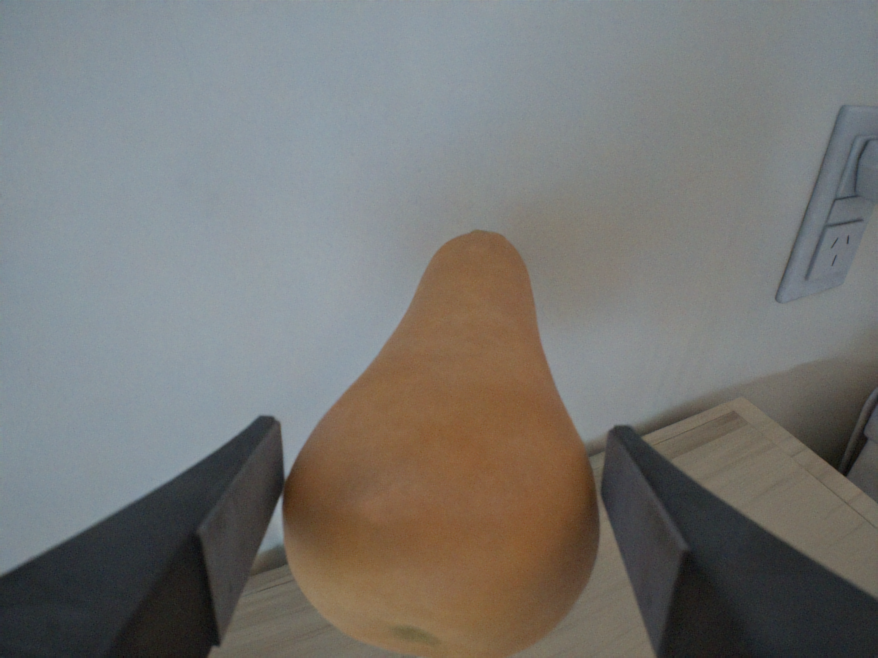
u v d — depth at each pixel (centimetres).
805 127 28.3
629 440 11.8
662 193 25.9
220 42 15.1
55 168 14.7
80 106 14.3
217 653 21.5
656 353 32.0
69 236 15.8
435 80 18.5
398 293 22.1
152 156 15.8
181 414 20.4
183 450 21.2
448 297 15.1
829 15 25.1
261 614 23.2
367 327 22.3
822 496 30.0
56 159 14.6
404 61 17.7
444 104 19.1
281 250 19.1
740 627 6.7
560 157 22.3
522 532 10.4
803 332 39.8
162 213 16.7
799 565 7.6
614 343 29.8
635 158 24.1
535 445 11.2
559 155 22.2
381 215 20.1
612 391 31.9
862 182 30.8
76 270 16.3
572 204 23.8
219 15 14.7
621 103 22.3
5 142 13.8
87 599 6.6
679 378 34.5
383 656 22.1
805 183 30.8
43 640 5.8
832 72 27.2
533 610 10.7
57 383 17.7
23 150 14.1
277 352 21.0
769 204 30.1
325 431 12.0
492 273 16.0
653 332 30.9
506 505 10.4
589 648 22.8
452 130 19.7
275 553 26.3
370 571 10.5
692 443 33.2
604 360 30.1
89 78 14.0
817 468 31.8
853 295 41.1
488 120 20.1
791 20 24.1
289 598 23.9
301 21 15.8
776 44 24.4
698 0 21.4
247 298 19.4
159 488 9.4
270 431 12.2
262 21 15.3
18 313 16.1
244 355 20.4
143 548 7.8
